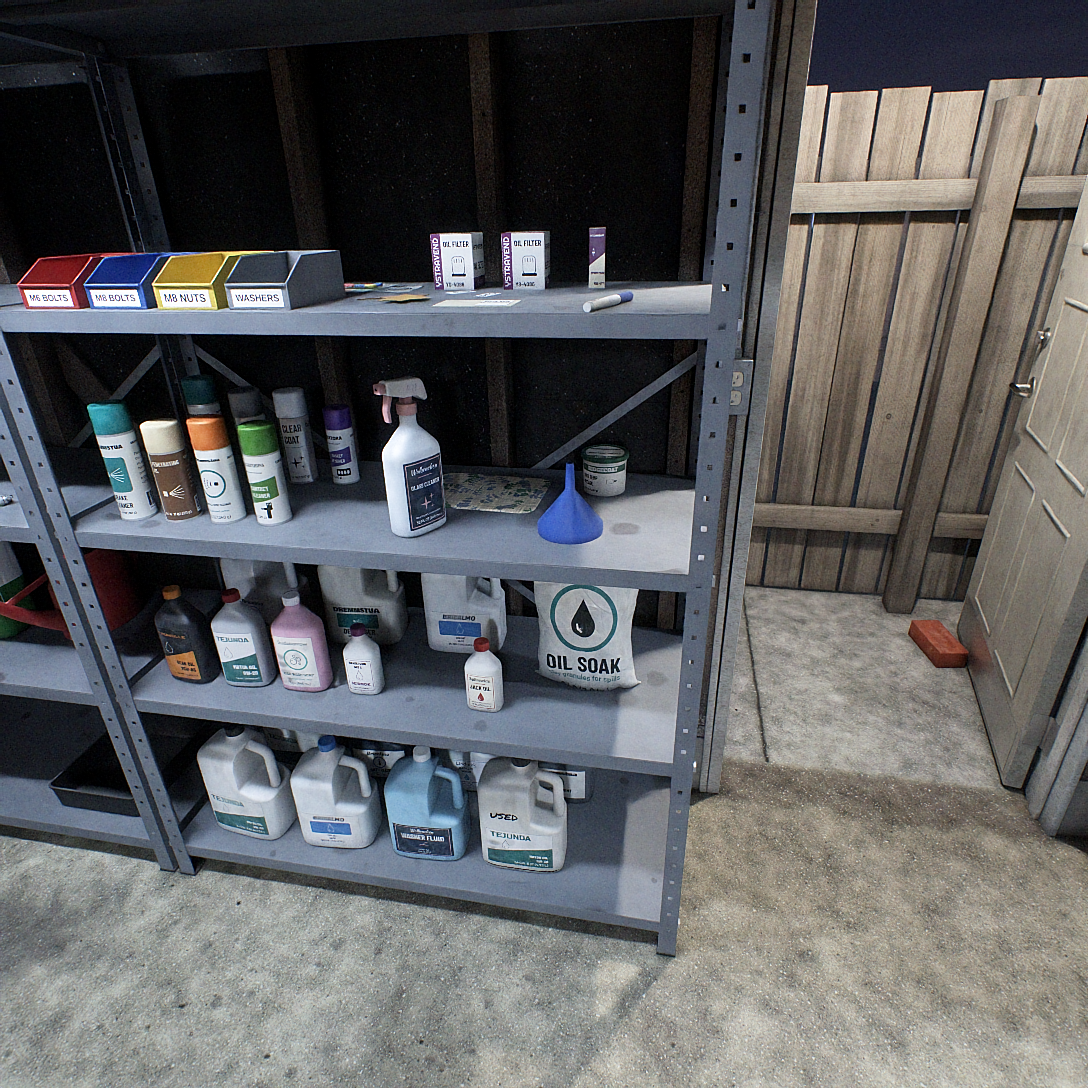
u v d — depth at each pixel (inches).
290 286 40.69
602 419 57.97
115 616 67.01
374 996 56.23
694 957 58.60
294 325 40.52
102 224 63.70
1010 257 88.14
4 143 62.09
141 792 62.78
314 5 44.81
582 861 62.77
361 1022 54.45
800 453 104.07
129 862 68.46
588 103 52.26
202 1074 51.37
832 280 93.10
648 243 55.69
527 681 58.58
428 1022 54.34
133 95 53.61
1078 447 67.55
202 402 56.68
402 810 60.72
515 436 64.92
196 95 57.26
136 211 56.39
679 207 54.14
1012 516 84.10
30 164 62.49
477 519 51.08
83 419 73.31
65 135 60.78
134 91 57.49
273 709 55.96
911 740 81.65
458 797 61.82
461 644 61.89
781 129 47.76
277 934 61.27
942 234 88.56
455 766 69.23
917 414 98.74
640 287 48.42
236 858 64.67
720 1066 51.13
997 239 83.27
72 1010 55.74
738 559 62.34
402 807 60.55
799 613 107.52
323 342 60.92
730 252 34.35
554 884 60.69
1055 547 69.60
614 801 69.05
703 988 56.26
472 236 47.94
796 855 67.56
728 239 34.12
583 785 67.72
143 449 72.84
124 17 46.48
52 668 61.74
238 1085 50.67
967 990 55.68
